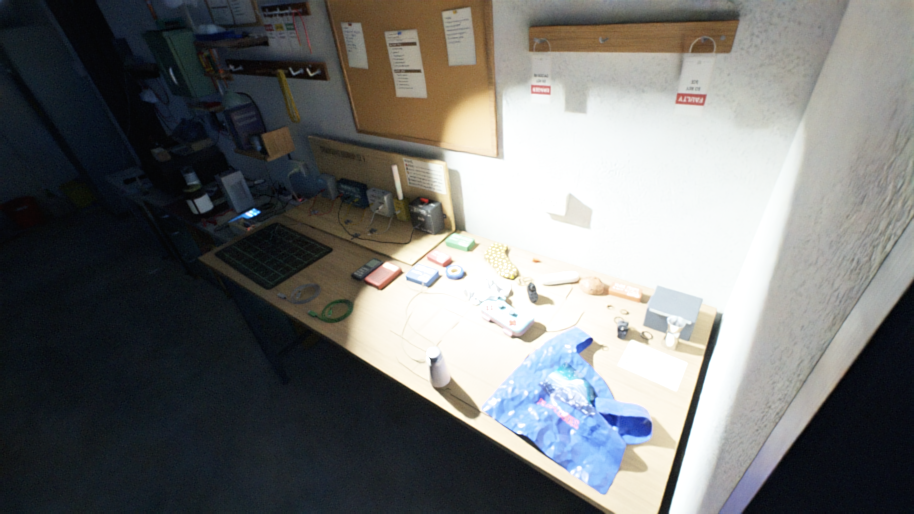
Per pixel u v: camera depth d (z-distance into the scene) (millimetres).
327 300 1354
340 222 1768
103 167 3839
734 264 1069
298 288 1420
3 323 2836
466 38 1173
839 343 213
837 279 253
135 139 3808
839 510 237
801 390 249
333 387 2096
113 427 2030
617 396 953
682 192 1051
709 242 1078
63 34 3310
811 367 245
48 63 3363
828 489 234
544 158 1242
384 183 1725
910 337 170
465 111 1312
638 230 1182
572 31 986
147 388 2216
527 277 1339
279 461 1794
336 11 1415
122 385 2253
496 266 1387
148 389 2210
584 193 1223
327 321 1264
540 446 858
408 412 1931
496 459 1704
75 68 3465
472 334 1157
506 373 1035
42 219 4147
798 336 297
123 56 2670
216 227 2090
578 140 1146
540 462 845
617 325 1093
